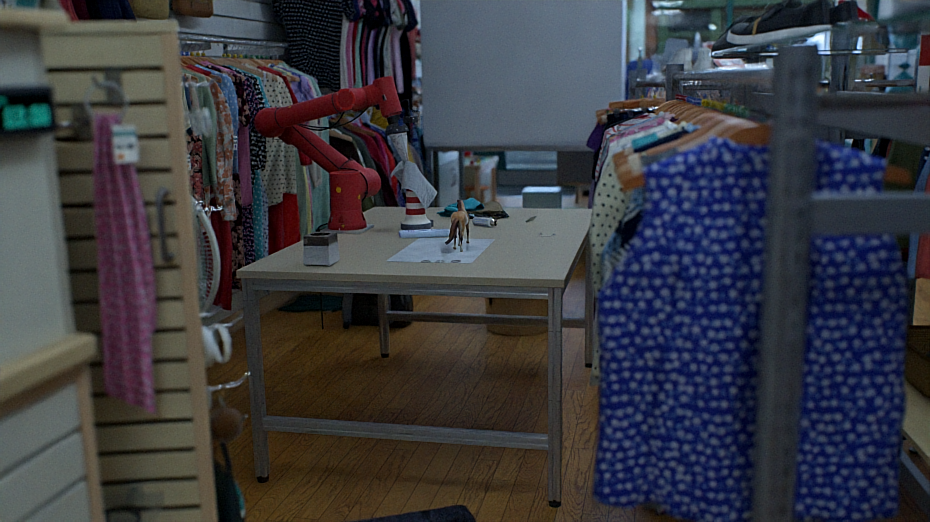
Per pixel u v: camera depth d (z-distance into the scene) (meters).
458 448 3.120
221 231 3.492
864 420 1.450
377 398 3.631
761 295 1.433
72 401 1.247
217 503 1.721
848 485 1.475
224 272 3.526
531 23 5.913
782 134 1.151
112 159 1.407
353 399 3.625
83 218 1.479
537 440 2.645
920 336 2.837
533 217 3.530
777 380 1.212
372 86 3.367
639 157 1.647
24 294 1.164
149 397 1.484
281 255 2.960
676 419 1.504
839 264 1.401
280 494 2.799
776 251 1.182
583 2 5.819
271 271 2.713
